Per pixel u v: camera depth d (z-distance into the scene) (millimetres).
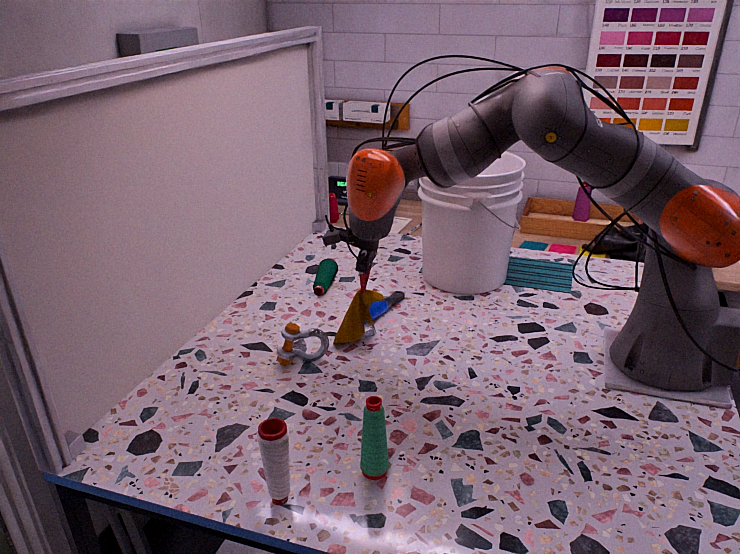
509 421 1280
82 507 1224
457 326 1630
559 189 2509
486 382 1404
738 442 1218
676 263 1332
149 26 1905
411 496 1097
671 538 1012
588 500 1086
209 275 1624
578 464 1166
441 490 1109
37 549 1798
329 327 1629
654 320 1339
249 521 1049
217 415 1304
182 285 1513
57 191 1103
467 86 2444
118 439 1238
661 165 1170
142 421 1287
